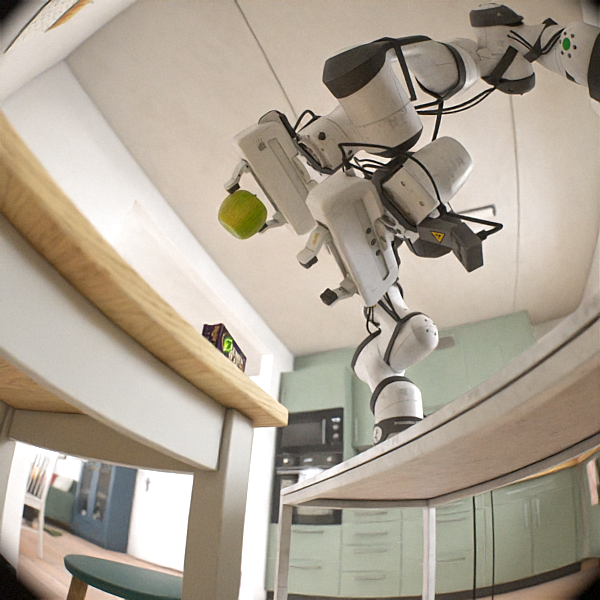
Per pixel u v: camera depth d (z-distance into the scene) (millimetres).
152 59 1541
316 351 3742
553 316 3142
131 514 3600
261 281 2934
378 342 880
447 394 2915
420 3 1275
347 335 3486
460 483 660
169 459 395
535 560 1584
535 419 340
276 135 507
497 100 1632
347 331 3433
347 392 3153
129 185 1993
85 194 1643
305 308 3184
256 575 2162
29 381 428
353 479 469
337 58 429
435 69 529
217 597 256
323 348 3690
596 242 2332
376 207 441
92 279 230
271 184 541
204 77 1656
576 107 1529
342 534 2304
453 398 2870
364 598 1933
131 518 3562
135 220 2459
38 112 1313
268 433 2965
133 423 262
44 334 202
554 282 2752
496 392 272
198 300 3169
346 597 1981
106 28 1343
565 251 2455
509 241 2443
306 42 1506
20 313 186
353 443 2981
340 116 544
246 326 3047
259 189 2248
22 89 1186
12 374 421
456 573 1788
